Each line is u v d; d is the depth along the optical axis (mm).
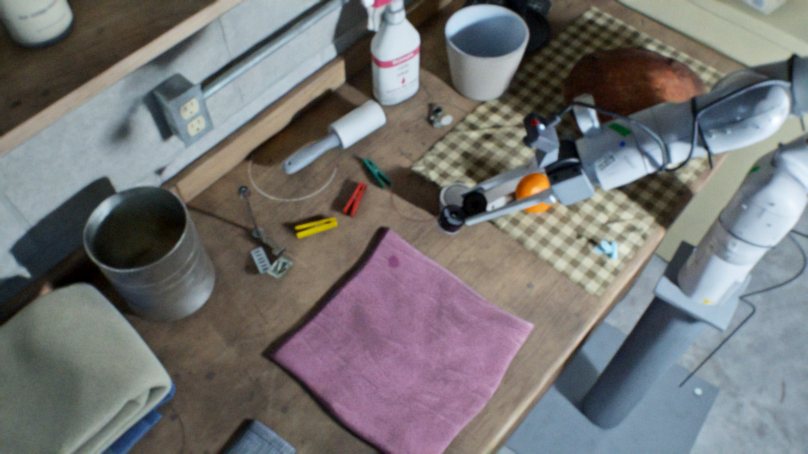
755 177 973
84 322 938
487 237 1164
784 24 1385
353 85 1369
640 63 1272
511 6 1367
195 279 1044
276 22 1150
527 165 822
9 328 926
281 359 1036
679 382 1891
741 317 2015
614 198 1207
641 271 1945
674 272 1246
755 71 731
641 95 1221
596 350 1947
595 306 1089
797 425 1833
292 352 1043
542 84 1366
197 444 970
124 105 1000
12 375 898
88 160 1007
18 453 841
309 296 1102
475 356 1038
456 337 1056
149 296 1004
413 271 1121
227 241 1163
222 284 1116
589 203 1201
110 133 1010
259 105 1243
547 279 1117
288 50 1217
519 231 1168
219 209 1200
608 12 1491
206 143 1191
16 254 1004
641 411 1846
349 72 1366
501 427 981
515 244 1155
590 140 758
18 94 657
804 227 2193
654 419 1834
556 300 1095
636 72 1244
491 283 1114
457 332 1061
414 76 1311
